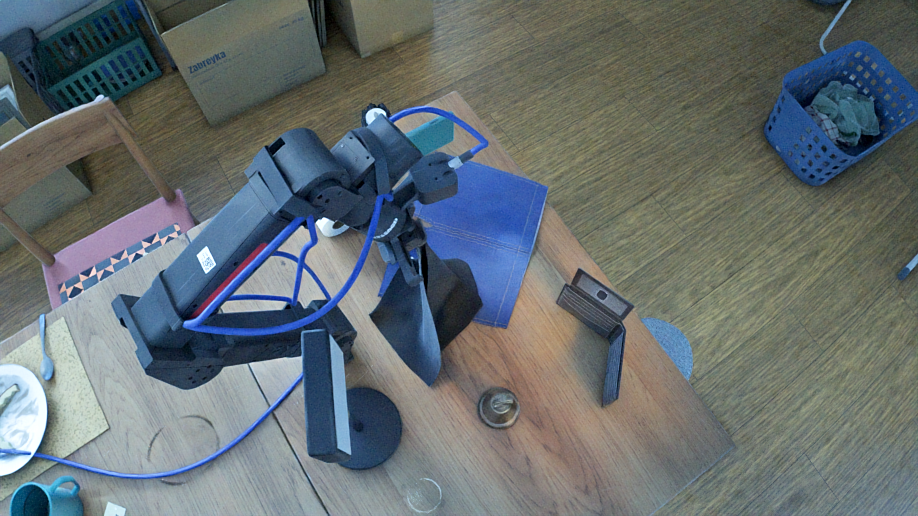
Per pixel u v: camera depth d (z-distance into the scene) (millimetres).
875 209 1949
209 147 1999
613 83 2147
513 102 2097
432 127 885
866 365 1702
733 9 2355
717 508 1528
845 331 1751
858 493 1534
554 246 1027
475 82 2133
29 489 757
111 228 1351
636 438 891
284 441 880
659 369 938
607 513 843
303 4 1822
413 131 873
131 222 1359
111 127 1163
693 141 2045
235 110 2036
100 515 816
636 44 2238
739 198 1950
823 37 2226
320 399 605
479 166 1090
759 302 1790
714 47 2250
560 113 2080
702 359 1711
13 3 2000
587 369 937
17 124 1491
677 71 2185
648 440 890
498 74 2151
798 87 1987
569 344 954
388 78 2135
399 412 903
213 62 1805
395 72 2147
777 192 1965
